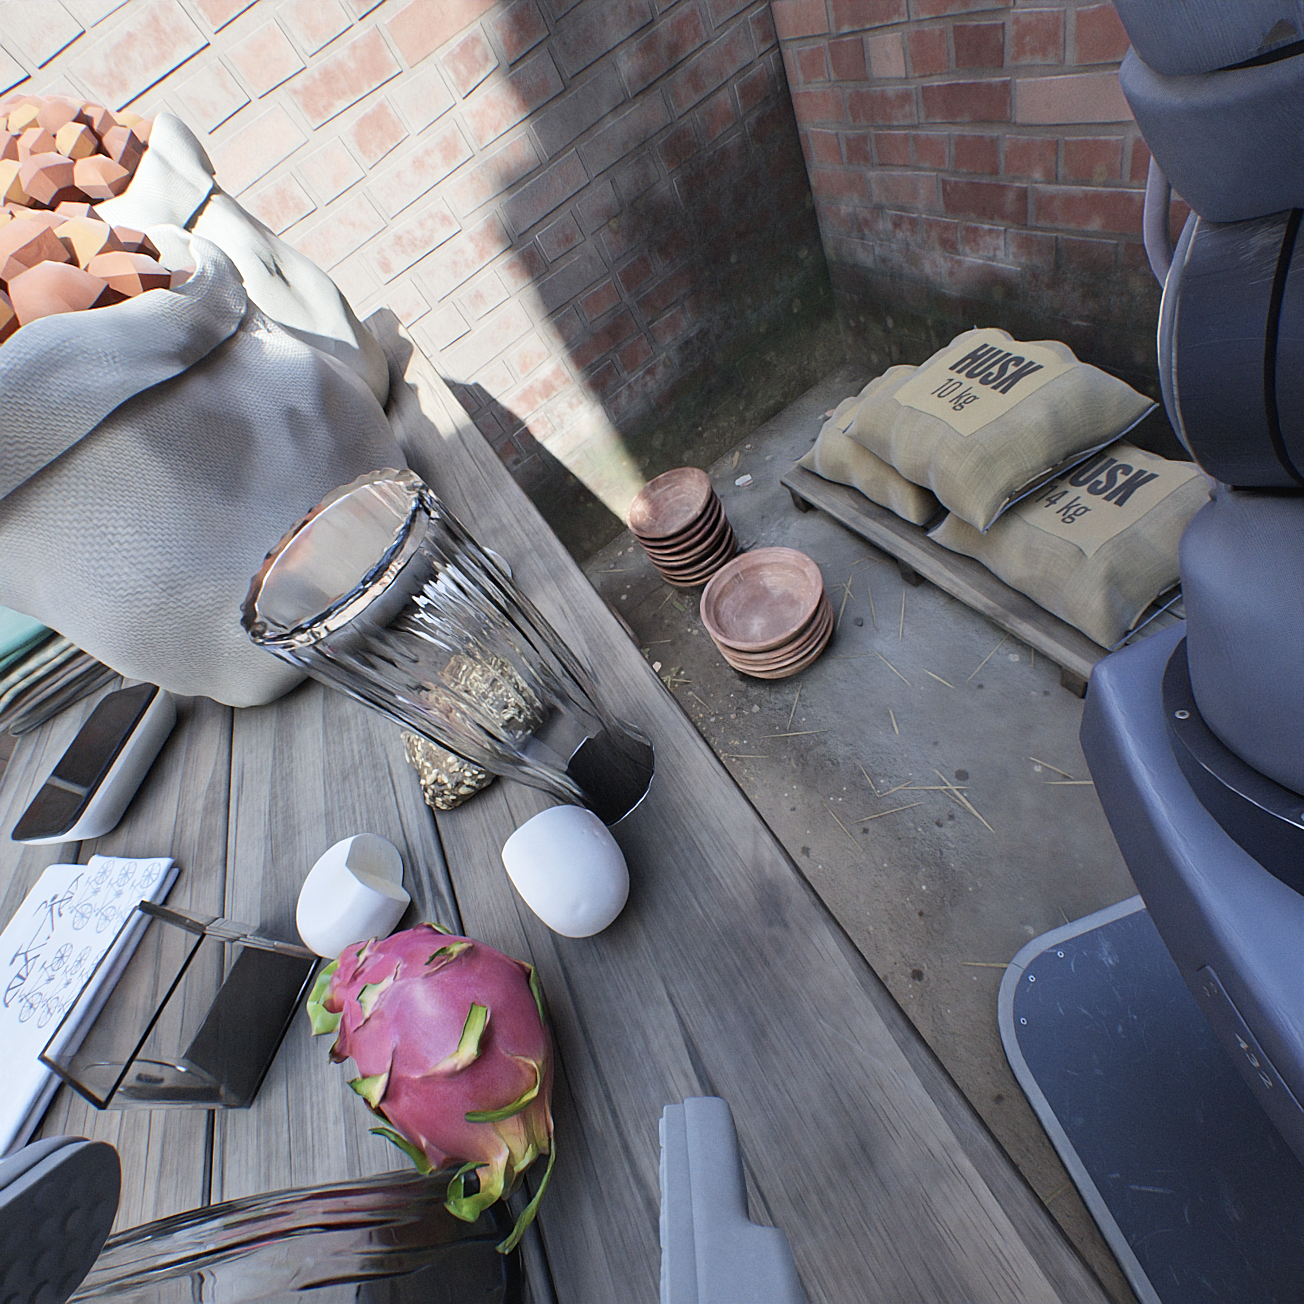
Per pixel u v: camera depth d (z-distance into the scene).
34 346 0.349
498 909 0.340
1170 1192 0.665
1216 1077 0.697
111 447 0.386
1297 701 0.192
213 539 0.433
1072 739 1.181
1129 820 0.284
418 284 1.455
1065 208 1.179
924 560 1.431
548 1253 0.244
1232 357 0.160
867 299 1.840
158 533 0.414
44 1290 0.084
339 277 1.380
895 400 1.322
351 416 0.550
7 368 0.342
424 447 0.742
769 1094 0.242
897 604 1.512
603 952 0.302
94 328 0.364
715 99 1.510
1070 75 1.033
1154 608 1.157
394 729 0.466
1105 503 1.139
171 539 0.418
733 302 1.830
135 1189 0.338
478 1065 0.236
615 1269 0.232
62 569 0.414
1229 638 0.206
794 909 0.276
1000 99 1.151
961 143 1.273
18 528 0.401
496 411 1.705
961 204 1.366
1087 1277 0.185
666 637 1.774
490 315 1.561
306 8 1.131
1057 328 1.364
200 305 0.456
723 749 1.490
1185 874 0.241
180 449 0.403
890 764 1.301
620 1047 0.274
